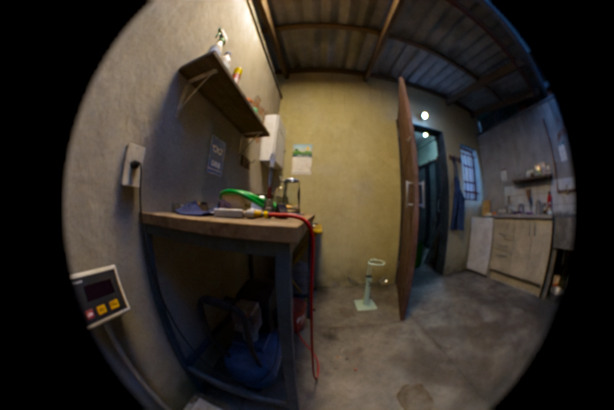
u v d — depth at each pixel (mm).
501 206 1465
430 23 653
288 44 1376
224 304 358
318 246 1898
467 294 1168
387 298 1511
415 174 1099
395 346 796
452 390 252
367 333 993
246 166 1139
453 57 958
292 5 756
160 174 390
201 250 658
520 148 899
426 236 3803
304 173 1911
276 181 1916
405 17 729
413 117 1921
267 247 300
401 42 1122
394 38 1042
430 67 1358
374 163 1912
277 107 1828
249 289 675
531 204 779
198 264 622
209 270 709
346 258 1893
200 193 656
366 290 1407
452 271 1872
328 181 1911
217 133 741
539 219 491
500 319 519
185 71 347
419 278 1917
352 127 1922
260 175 1500
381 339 900
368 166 1911
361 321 1158
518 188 1032
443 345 644
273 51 1467
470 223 1883
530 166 741
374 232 1896
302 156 1915
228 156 897
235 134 945
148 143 305
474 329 628
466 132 1912
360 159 1914
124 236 223
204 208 501
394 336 905
